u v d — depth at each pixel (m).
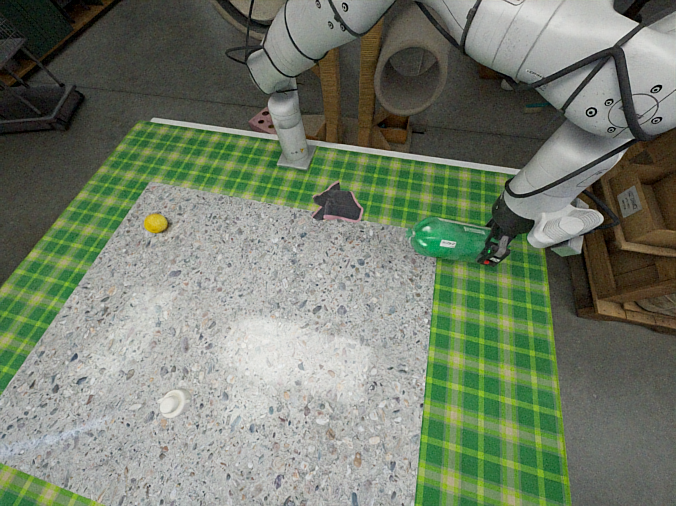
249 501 0.496
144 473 0.522
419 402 0.553
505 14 0.201
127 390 0.590
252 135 0.941
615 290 1.237
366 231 0.741
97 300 0.688
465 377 0.571
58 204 1.918
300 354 0.606
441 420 0.538
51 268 0.737
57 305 0.687
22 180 2.041
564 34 0.187
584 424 1.200
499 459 0.506
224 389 0.581
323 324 0.633
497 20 0.206
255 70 0.559
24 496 0.515
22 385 0.604
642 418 1.200
